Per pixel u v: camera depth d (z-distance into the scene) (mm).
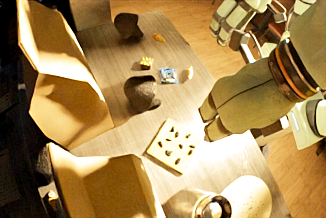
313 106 546
